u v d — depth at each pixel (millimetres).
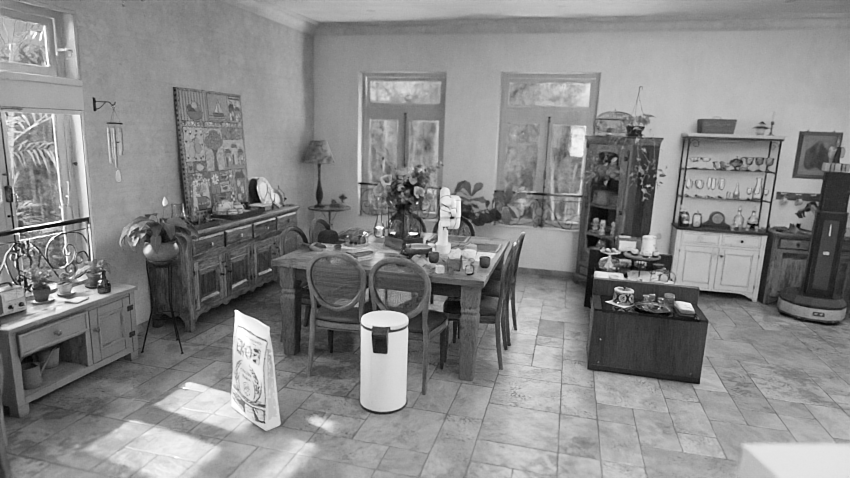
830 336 5244
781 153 6260
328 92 7521
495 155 7096
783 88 6138
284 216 6162
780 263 6081
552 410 3657
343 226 7834
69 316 3606
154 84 4711
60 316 3528
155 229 4072
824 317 5522
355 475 2901
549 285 6699
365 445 3181
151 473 2863
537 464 3052
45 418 3354
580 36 6575
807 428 3534
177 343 4562
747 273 6251
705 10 5837
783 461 1809
